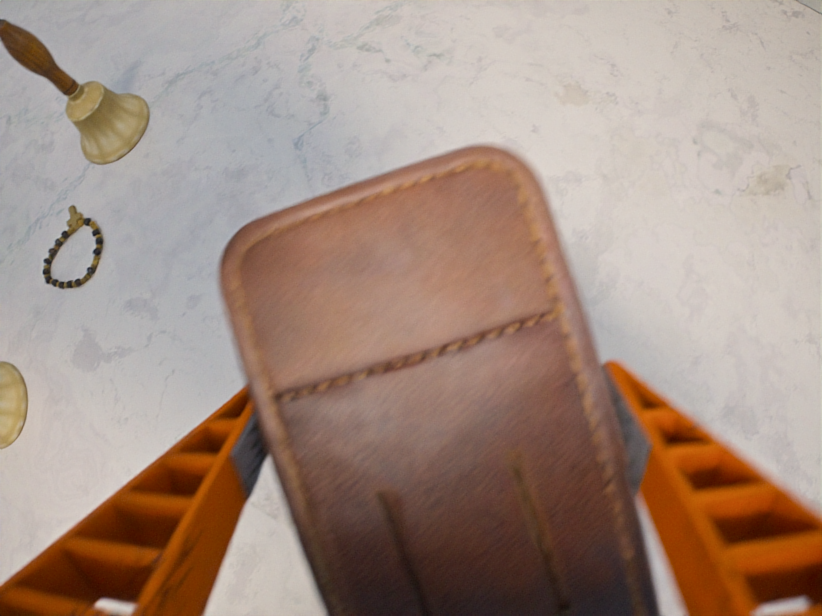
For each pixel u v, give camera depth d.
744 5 0.391
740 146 0.357
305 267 0.108
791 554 0.063
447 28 0.405
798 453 0.301
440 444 0.106
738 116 0.363
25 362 0.371
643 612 0.102
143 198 0.394
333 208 0.107
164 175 0.397
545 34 0.396
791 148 0.353
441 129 0.381
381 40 0.408
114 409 0.354
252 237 0.109
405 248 0.106
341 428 0.108
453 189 0.105
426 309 0.106
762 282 0.331
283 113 0.399
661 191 0.354
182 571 0.074
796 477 0.297
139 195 0.395
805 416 0.306
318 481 0.108
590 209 0.356
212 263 0.373
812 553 0.063
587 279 0.344
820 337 0.317
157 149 0.404
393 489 0.107
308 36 0.417
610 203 0.355
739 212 0.345
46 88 0.444
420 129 0.383
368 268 0.107
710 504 0.075
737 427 0.310
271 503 0.328
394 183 0.106
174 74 0.424
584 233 0.352
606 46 0.388
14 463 0.351
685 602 0.072
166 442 0.344
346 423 0.107
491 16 0.405
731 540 0.080
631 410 0.102
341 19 0.419
